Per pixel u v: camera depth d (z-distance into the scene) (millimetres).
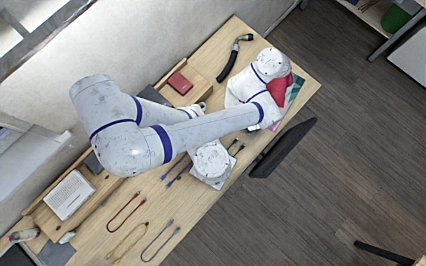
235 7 1632
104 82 673
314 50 2512
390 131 2343
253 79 1004
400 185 2243
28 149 1170
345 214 2194
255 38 1629
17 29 641
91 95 647
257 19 2078
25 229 1317
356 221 2182
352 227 2172
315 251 2133
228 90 1550
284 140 1483
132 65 1229
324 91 2424
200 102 1487
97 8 861
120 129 637
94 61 1020
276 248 2139
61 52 873
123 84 1281
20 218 1417
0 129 1085
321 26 2566
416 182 2248
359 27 2563
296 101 1541
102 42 983
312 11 2602
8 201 1226
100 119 634
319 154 2301
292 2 2481
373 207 2205
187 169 1459
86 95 647
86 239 1382
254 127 1400
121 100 685
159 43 1272
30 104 926
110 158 621
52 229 1308
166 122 914
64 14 645
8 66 616
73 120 1177
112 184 1354
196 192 1432
